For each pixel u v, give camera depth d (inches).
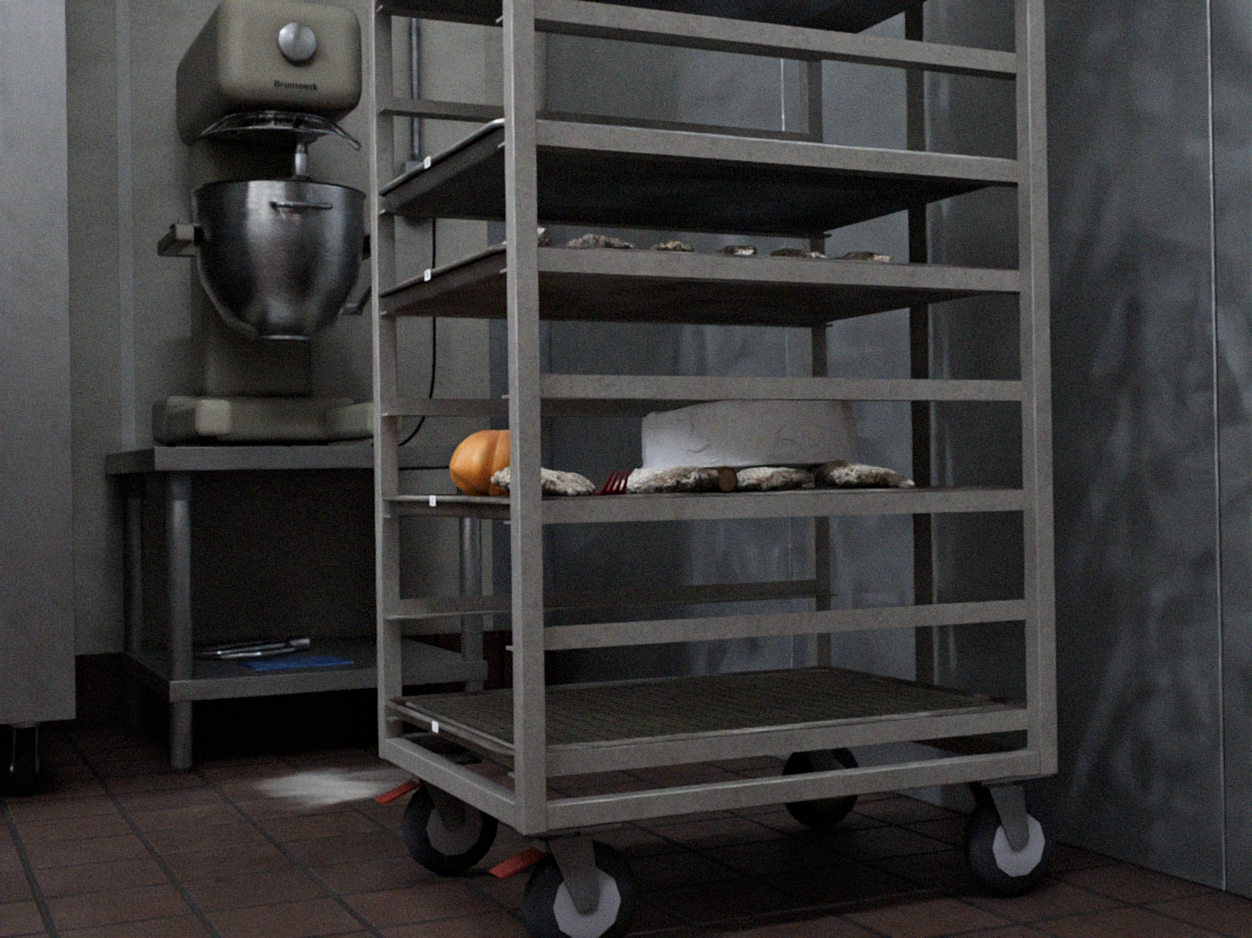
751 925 69.85
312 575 138.48
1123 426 79.72
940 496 71.61
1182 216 75.94
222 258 114.73
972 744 77.28
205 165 125.20
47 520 98.15
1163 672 77.43
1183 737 76.28
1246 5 72.23
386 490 79.72
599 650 138.50
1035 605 72.92
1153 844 78.18
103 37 131.73
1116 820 80.51
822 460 76.41
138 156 132.78
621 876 65.19
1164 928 68.39
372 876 79.61
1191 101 75.33
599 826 63.61
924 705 74.68
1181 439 76.17
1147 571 78.32
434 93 143.63
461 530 117.48
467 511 68.86
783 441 75.74
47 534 98.14
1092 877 77.16
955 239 91.98
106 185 131.69
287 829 90.74
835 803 88.69
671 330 125.15
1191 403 75.56
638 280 68.27
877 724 70.06
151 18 133.35
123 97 132.30
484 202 77.52
